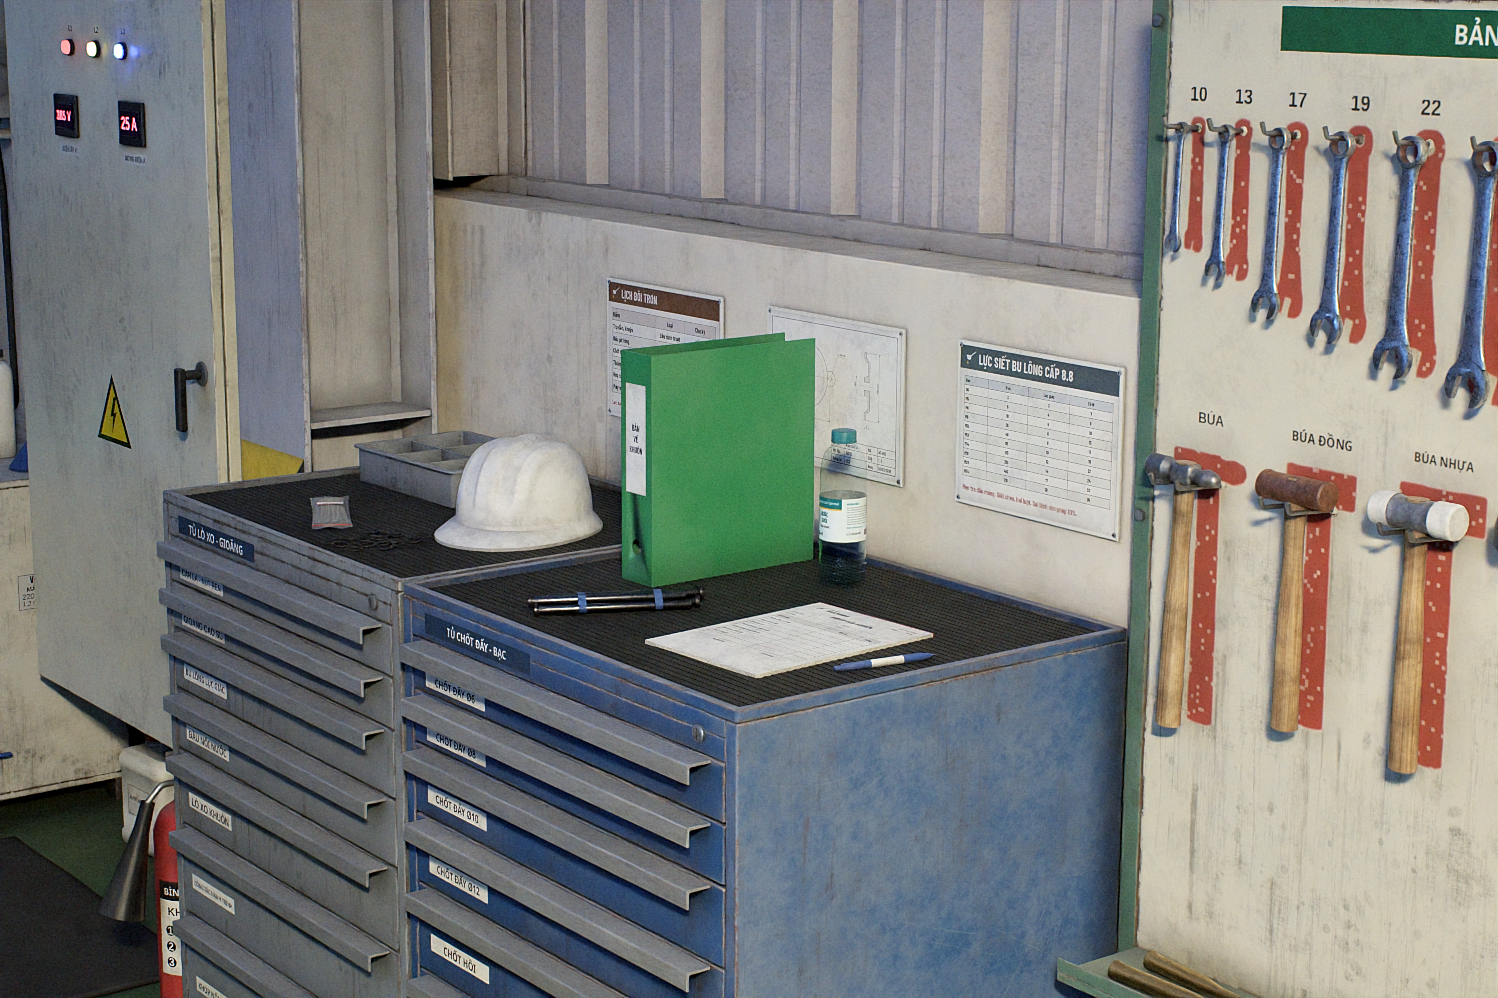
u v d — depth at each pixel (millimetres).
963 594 3451
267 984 3873
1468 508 2774
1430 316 2784
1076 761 3223
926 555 3558
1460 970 2857
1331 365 2902
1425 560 2780
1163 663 3093
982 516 3455
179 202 4570
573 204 4361
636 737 3007
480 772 3352
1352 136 2807
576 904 3167
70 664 5238
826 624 3271
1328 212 2879
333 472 4216
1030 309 3333
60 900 5044
